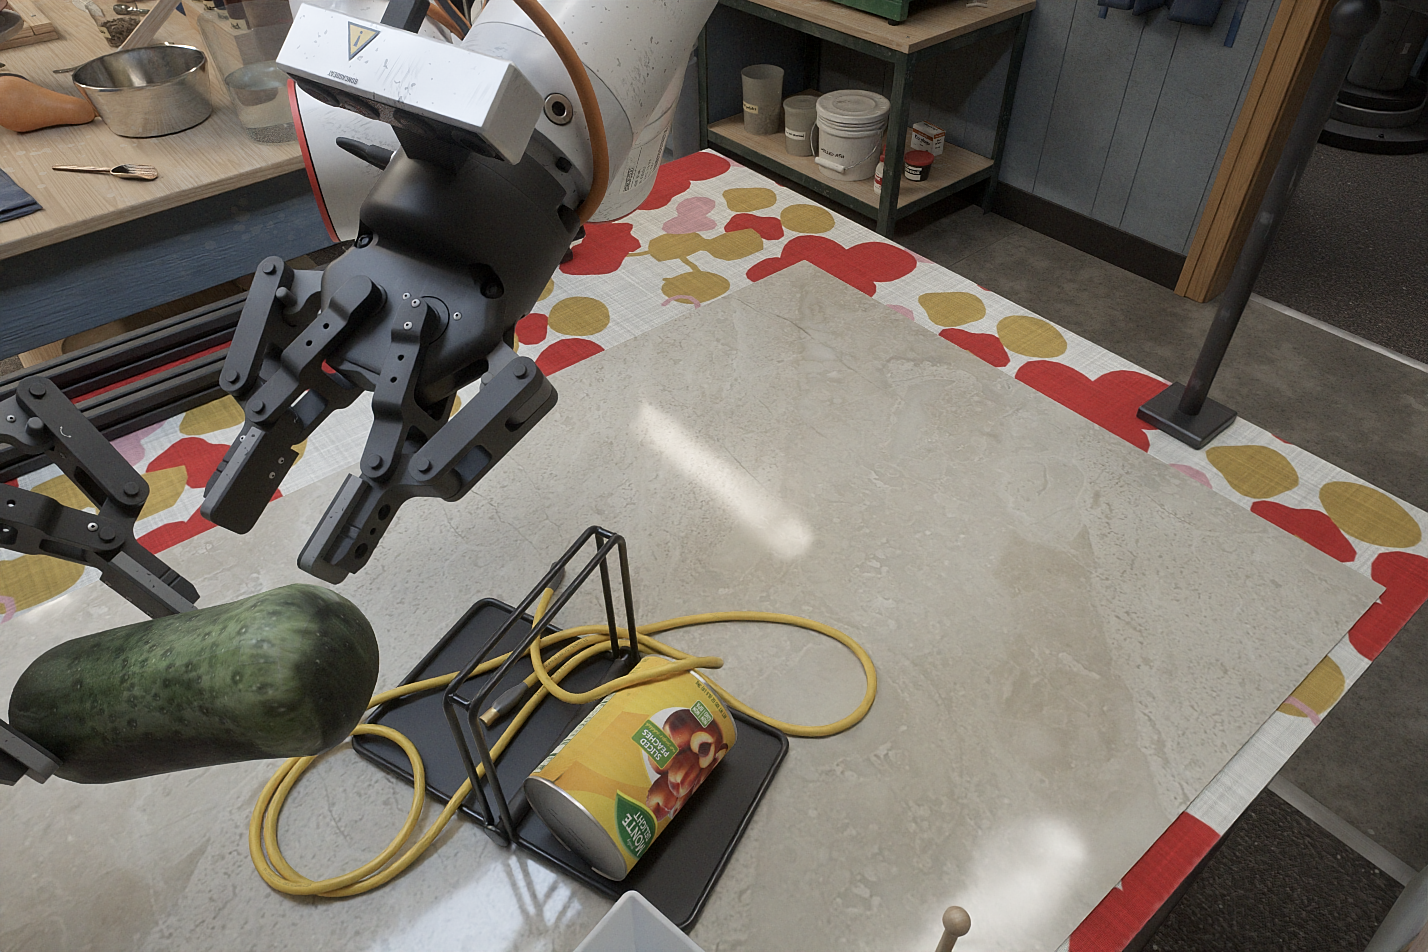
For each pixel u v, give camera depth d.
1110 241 2.576
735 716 0.599
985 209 2.812
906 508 0.744
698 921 0.512
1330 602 0.667
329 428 0.834
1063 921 0.509
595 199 0.373
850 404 0.843
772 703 0.613
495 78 0.294
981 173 2.704
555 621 0.667
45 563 0.720
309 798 0.570
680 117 1.980
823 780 0.572
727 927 0.509
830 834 0.547
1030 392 0.851
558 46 0.338
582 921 0.513
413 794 0.570
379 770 0.583
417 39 0.304
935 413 0.831
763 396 0.854
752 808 0.551
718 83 2.957
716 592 0.684
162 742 0.304
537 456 0.798
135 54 1.284
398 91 0.303
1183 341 2.325
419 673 0.631
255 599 0.303
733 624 0.662
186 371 0.854
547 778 0.495
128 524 0.348
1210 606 0.666
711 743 0.532
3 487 0.320
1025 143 2.655
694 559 0.708
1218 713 0.602
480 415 0.331
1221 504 0.741
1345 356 2.267
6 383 0.846
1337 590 0.675
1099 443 0.798
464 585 0.693
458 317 0.348
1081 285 2.525
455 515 0.748
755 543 0.719
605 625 0.641
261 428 0.352
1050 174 2.638
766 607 0.673
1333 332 2.340
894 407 0.839
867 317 0.946
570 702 0.575
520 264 0.353
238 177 1.153
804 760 0.583
